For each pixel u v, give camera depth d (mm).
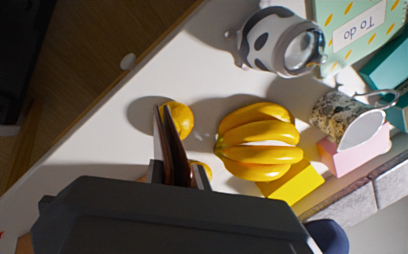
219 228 93
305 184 572
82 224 89
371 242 1436
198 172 158
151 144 481
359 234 1489
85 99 1137
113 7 949
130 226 90
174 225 93
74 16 940
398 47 440
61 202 97
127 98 415
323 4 381
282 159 454
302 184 569
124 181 111
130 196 102
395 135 642
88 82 1095
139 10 973
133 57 440
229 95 453
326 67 448
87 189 103
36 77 1038
